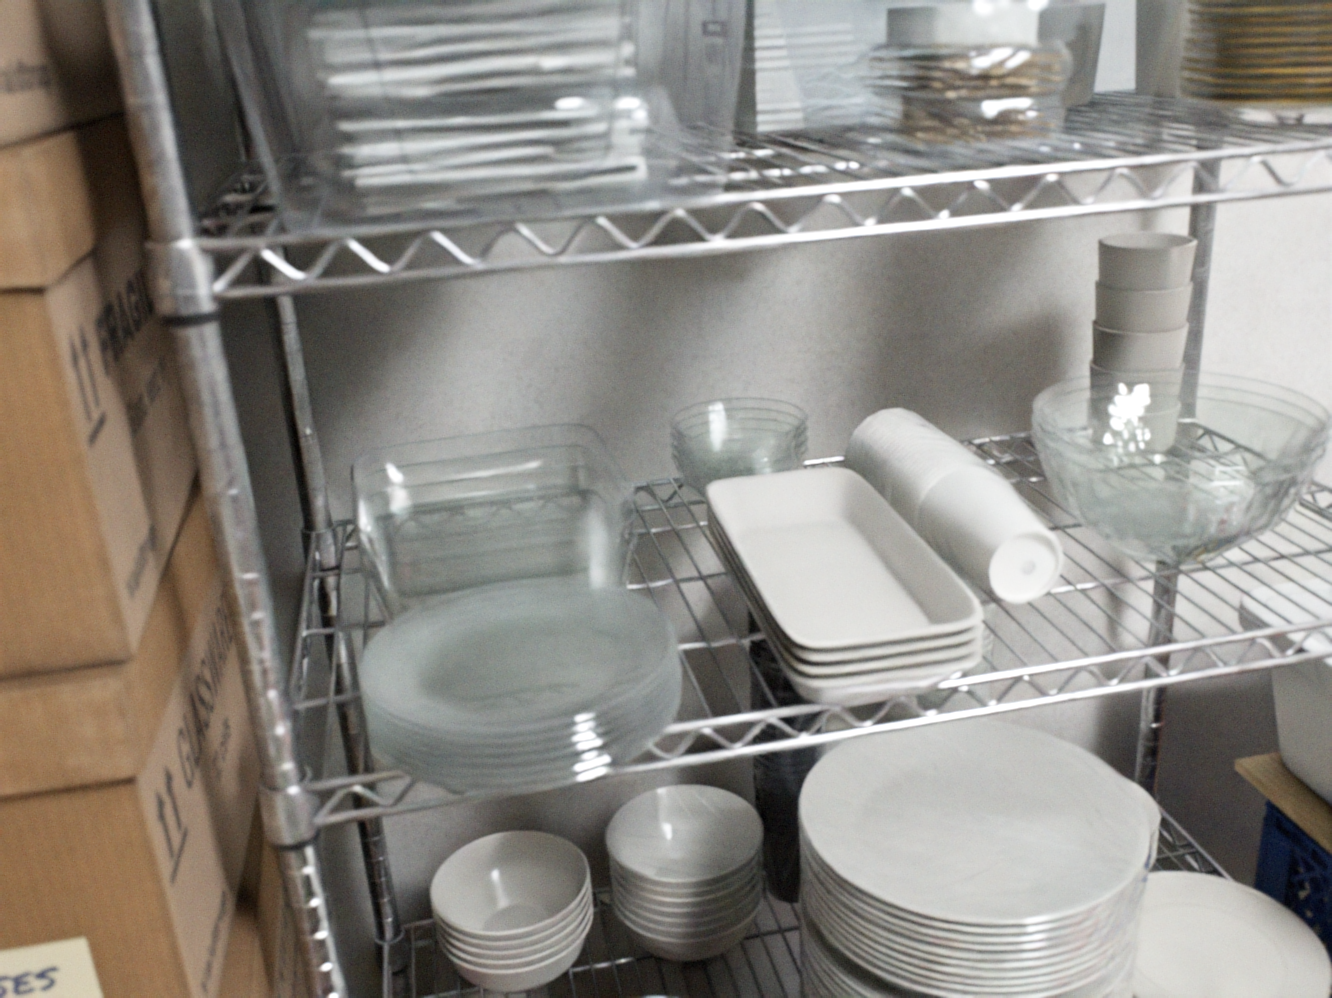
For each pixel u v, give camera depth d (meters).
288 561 1.234
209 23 1.054
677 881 1.170
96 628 0.644
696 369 1.250
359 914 1.395
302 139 1.101
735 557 0.904
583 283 1.197
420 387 1.200
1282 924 1.173
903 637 0.762
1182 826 1.599
